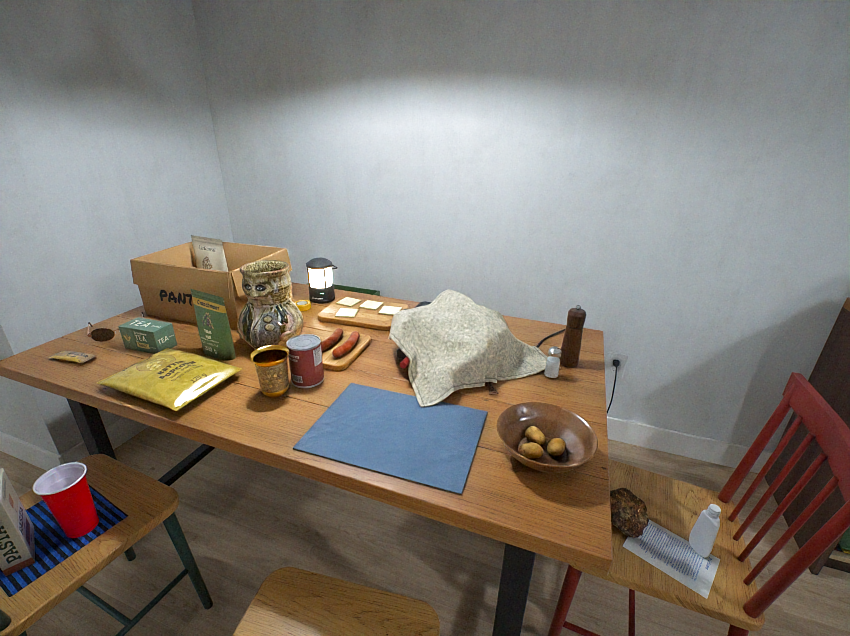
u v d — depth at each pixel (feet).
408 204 6.350
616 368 5.976
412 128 5.891
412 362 3.561
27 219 4.861
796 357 5.296
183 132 6.546
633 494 3.541
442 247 6.424
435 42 5.369
